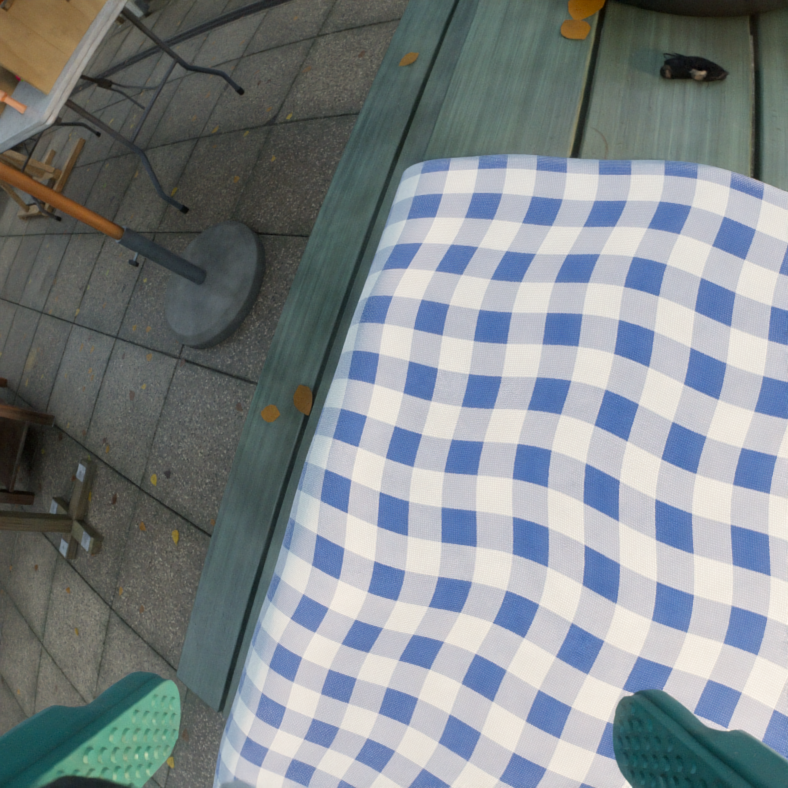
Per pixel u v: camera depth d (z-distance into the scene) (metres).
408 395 0.368
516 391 0.331
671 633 0.252
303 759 0.340
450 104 0.414
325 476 0.379
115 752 0.068
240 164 1.755
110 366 1.872
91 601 1.648
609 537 0.283
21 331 2.488
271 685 0.361
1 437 2.043
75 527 1.709
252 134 1.772
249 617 0.753
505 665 0.293
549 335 0.329
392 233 0.403
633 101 0.332
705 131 0.300
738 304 0.272
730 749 0.059
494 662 0.297
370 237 0.802
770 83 0.279
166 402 1.636
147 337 1.779
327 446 0.384
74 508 1.735
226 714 0.734
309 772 0.335
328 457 0.382
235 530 0.802
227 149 1.828
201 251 1.619
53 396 2.090
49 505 1.924
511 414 0.330
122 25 3.201
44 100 1.176
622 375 0.300
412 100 0.833
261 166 1.688
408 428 0.363
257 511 0.788
